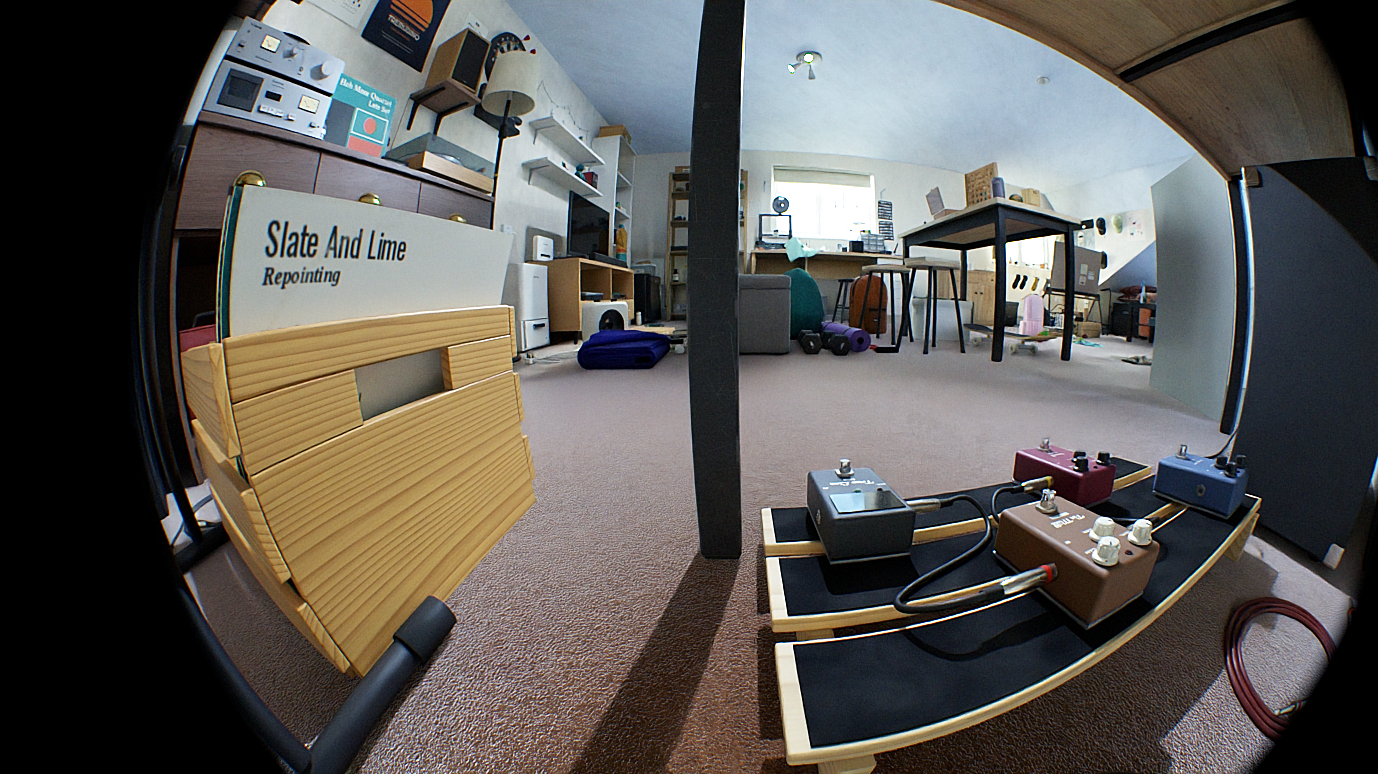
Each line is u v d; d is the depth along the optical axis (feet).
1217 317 1.650
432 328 0.757
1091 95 5.628
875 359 5.064
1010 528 0.703
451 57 2.599
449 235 0.778
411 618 0.438
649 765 0.366
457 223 0.796
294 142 0.703
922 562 0.796
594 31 5.354
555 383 3.395
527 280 5.390
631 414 2.529
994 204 4.514
